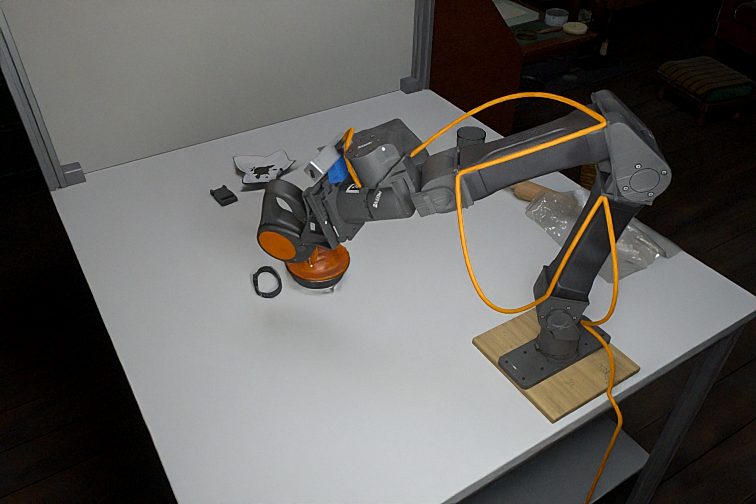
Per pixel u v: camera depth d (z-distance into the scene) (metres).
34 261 2.464
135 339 1.087
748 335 2.208
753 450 1.854
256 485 0.880
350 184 0.919
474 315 1.142
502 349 1.062
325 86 1.715
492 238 1.317
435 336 1.101
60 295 2.319
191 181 1.469
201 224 1.342
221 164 1.528
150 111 1.491
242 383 1.016
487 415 0.975
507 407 0.987
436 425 0.959
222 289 1.187
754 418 1.942
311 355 1.064
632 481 1.771
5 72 1.251
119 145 1.496
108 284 1.194
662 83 3.531
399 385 1.017
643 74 3.893
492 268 1.243
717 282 1.220
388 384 1.018
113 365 2.068
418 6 1.717
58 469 1.778
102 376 2.032
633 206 0.824
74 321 2.219
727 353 1.262
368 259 1.260
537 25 2.397
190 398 0.993
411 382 1.022
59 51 1.317
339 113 1.741
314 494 0.870
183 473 0.893
